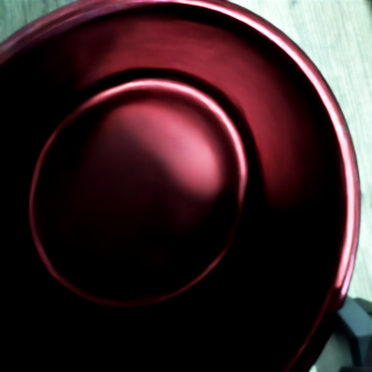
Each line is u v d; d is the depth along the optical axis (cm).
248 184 19.0
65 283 17.0
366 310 12.2
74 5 11.6
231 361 12.0
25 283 15.1
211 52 15.0
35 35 11.2
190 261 17.9
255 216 18.0
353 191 11.9
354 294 19.1
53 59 12.6
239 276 16.1
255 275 15.1
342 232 11.7
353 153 12.2
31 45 11.2
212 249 18.2
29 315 13.8
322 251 12.1
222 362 12.1
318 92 12.4
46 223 17.3
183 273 17.8
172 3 12.1
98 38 13.0
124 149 18.2
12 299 13.5
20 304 13.8
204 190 18.4
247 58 13.9
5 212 15.3
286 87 13.4
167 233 17.8
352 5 22.1
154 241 17.7
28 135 15.9
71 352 13.3
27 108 14.0
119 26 12.7
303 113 13.2
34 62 11.8
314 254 12.4
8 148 14.3
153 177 18.2
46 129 17.7
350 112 20.9
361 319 10.7
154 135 18.5
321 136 12.7
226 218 18.5
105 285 17.2
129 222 17.7
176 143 18.6
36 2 19.2
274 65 13.1
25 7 19.1
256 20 12.4
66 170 17.7
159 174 18.3
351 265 11.5
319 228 12.6
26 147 16.4
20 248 16.2
